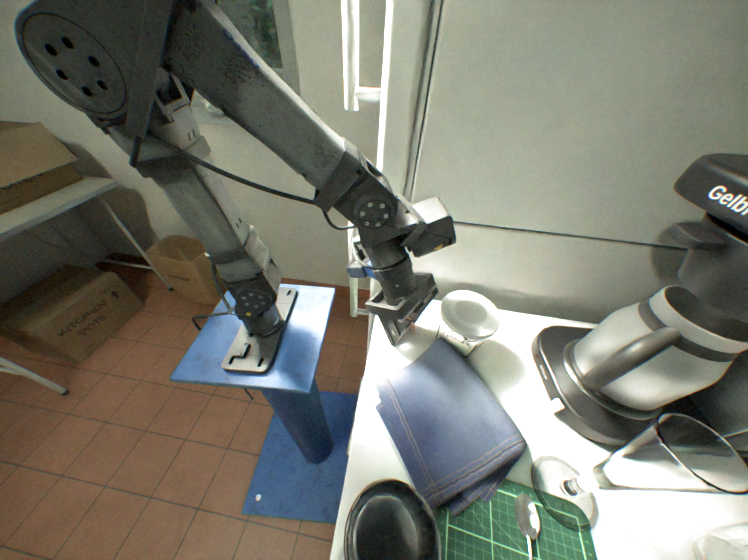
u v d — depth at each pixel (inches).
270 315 16.80
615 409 14.12
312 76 37.29
